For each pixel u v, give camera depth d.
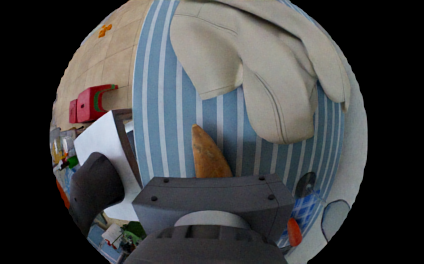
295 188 0.222
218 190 0.123
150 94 0.204
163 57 0.190
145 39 0.183
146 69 0.196
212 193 0.118
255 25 0.106
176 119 0.210
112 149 0.415
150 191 0.121
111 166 0.416
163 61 0.192
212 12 0.148
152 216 0.100
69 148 0.582
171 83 0.199
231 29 0.157
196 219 0.084
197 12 0.157
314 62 0.103
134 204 0.099
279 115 0.142
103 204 0.332
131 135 0.825
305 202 0.226
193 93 0.200
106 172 0.386
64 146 0.559
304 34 0.098
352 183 0.135
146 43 0.185
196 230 0.060
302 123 0.123
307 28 0.084
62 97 1.070
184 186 0.132
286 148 0.208
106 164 0.403
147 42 0.184
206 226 0.064
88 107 0.696
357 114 0.131
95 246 0.722
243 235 0.058
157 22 0.174
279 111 0.139
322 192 0.222
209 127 0.209
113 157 0.421
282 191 0.106
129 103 1.036
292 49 0.126
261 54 0.104
